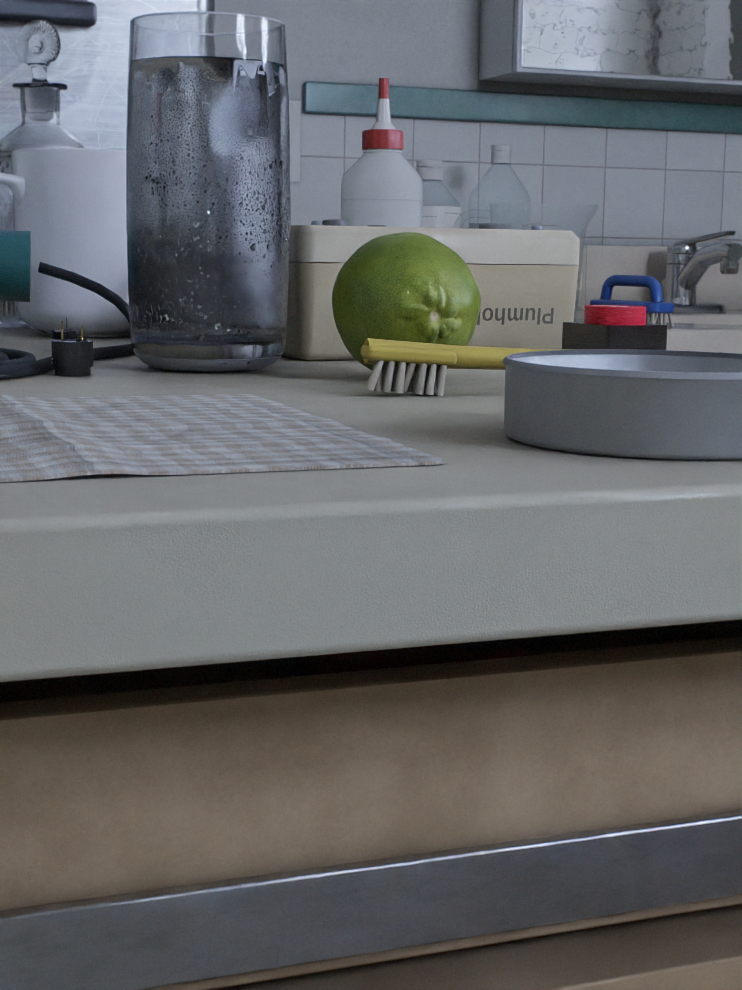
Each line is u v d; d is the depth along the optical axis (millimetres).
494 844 404
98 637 289
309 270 665
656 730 419
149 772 368
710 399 368
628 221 2370
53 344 581
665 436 369
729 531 336
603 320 656
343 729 385
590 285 2339
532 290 713
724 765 429
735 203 2433
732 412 369
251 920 379
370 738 388
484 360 529
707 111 2378
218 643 298
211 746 373
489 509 315
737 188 2430
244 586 298
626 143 2348
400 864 391
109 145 996
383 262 561
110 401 483
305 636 305
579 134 2317
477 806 402
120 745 365
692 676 420
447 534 312
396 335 558
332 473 343
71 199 794
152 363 608
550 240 713
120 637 291
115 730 364
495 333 710
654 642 694
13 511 288
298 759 382
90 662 290
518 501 317
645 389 369
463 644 634
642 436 371
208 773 374
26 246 739
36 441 369
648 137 2360
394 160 1001
